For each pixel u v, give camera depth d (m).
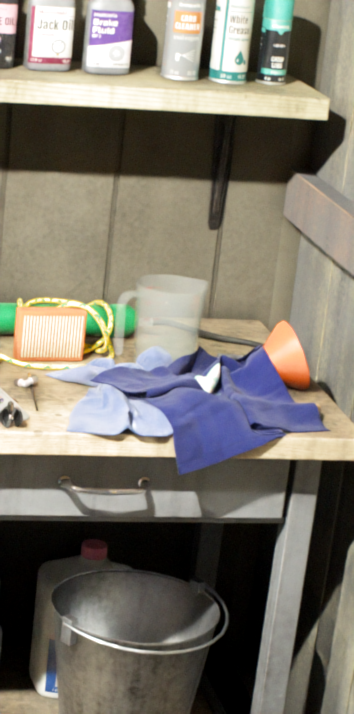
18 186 3.209
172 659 2.990
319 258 3.213
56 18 2.964
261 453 2.790
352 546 3.035
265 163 3.257
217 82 3.038
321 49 3.188
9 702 3.298
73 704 3.080
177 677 3.019
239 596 3.600
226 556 3.561
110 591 3.226
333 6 3.136
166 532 3.521
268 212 3.294
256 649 3.560
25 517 2.852
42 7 2.952
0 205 3.223
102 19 2.971
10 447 2.726
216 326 3.308
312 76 3.205
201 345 3.192
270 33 3.034
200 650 3.028
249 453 2.787
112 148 3.206
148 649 2.966
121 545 3.518
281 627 2.985
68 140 3.189
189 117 3.203
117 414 2.799
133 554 3.529
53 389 2.910
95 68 3.003
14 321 3.123
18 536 3.478
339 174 3.110
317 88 3.215
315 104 2.984
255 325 3.334
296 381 2.966
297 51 3.183
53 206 3.233
